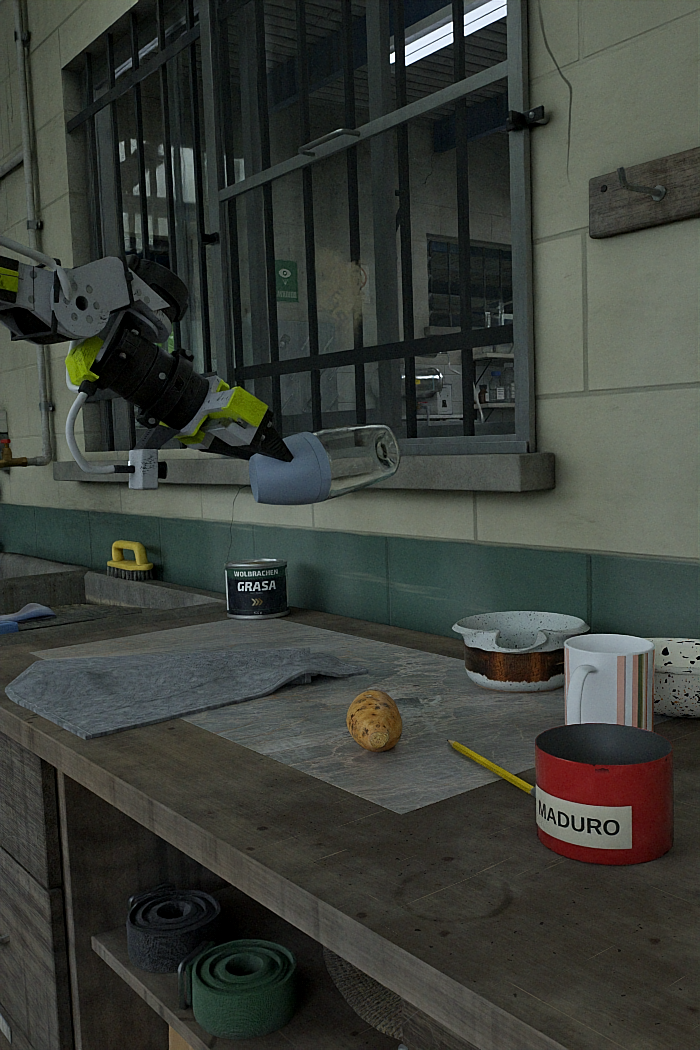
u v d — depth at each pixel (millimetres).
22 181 2646
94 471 846
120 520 2328
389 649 1336
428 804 765
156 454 855
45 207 2532
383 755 888
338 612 1652
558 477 1244
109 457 2347
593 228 1146
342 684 1153
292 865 665
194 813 766
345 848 689
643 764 640
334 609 1660
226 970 940
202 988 913
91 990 1113
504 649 1051
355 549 1599
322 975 1007
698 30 1038
